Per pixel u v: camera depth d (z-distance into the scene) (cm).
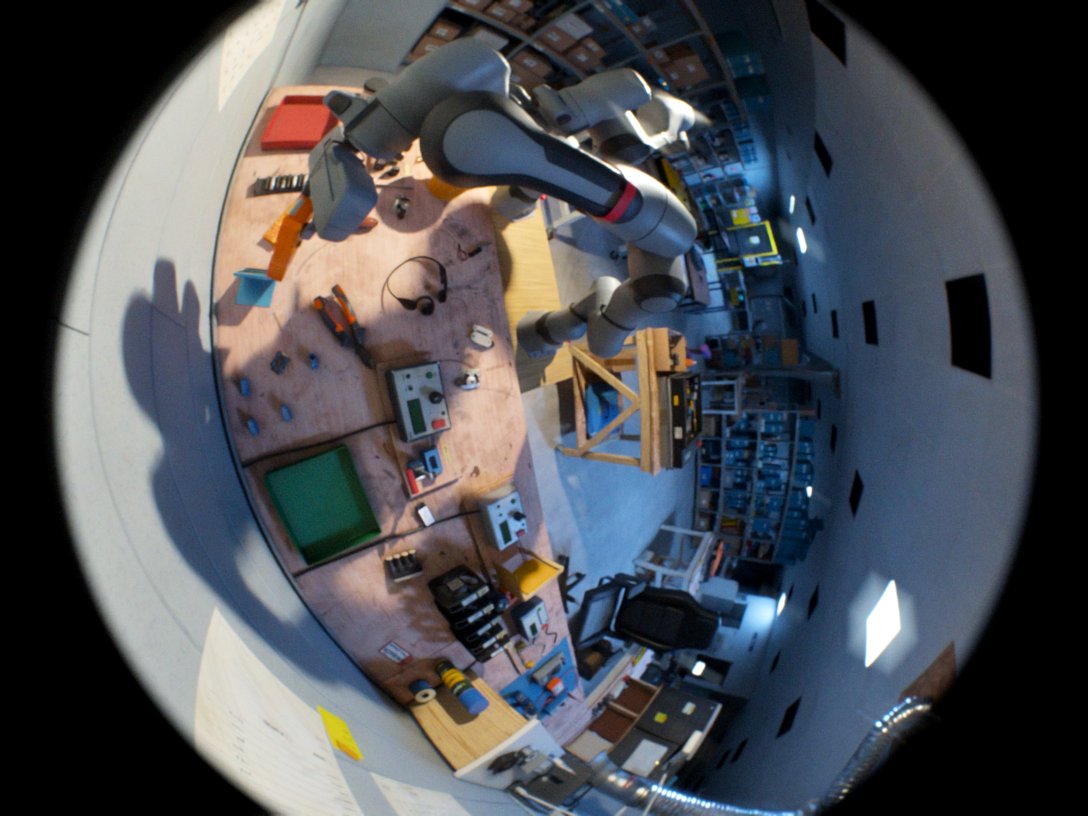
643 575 323.0
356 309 48.0
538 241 106.4
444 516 63.1
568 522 217.9
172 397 12.6
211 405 24.5
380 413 52.9
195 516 12.8
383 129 16.6
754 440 392.5
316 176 19.5
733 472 454.5
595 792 67.1
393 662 47.1
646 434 147.5
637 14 58.2
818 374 397.4
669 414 141.8
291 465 36.8
